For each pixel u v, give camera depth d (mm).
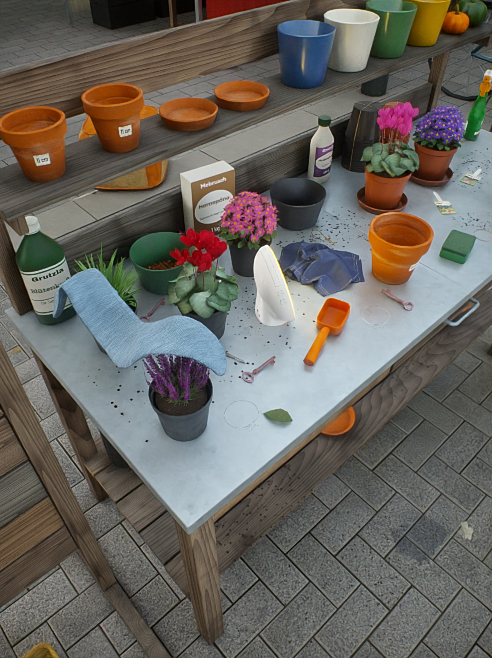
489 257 1316
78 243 1184
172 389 816
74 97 995
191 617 1503
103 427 952
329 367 1055
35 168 889
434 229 1404
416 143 1523
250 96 1173
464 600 1531
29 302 1159
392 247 1138
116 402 992
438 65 1812
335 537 1673
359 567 1605
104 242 1233
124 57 1021
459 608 1515
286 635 1468
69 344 1100
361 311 1171
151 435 940
